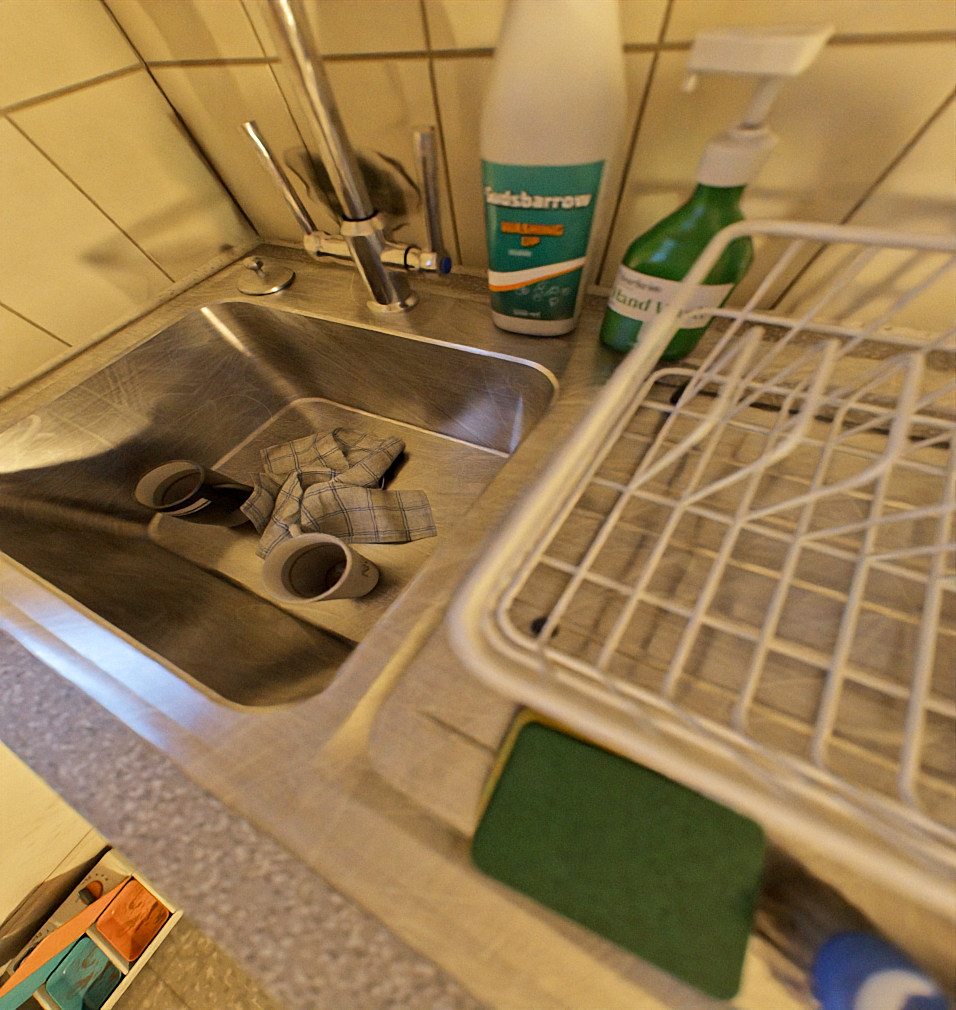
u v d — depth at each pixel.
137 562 0.336
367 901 0.140
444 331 0.315
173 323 0.368
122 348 0.349
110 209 0.327
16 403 0.321
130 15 0.270
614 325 0.261
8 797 0.565
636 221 0.263
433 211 0.239
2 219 0.283
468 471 0.439
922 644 0.152
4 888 0.657
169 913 0.759
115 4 0.268
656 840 0.123
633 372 0.119
